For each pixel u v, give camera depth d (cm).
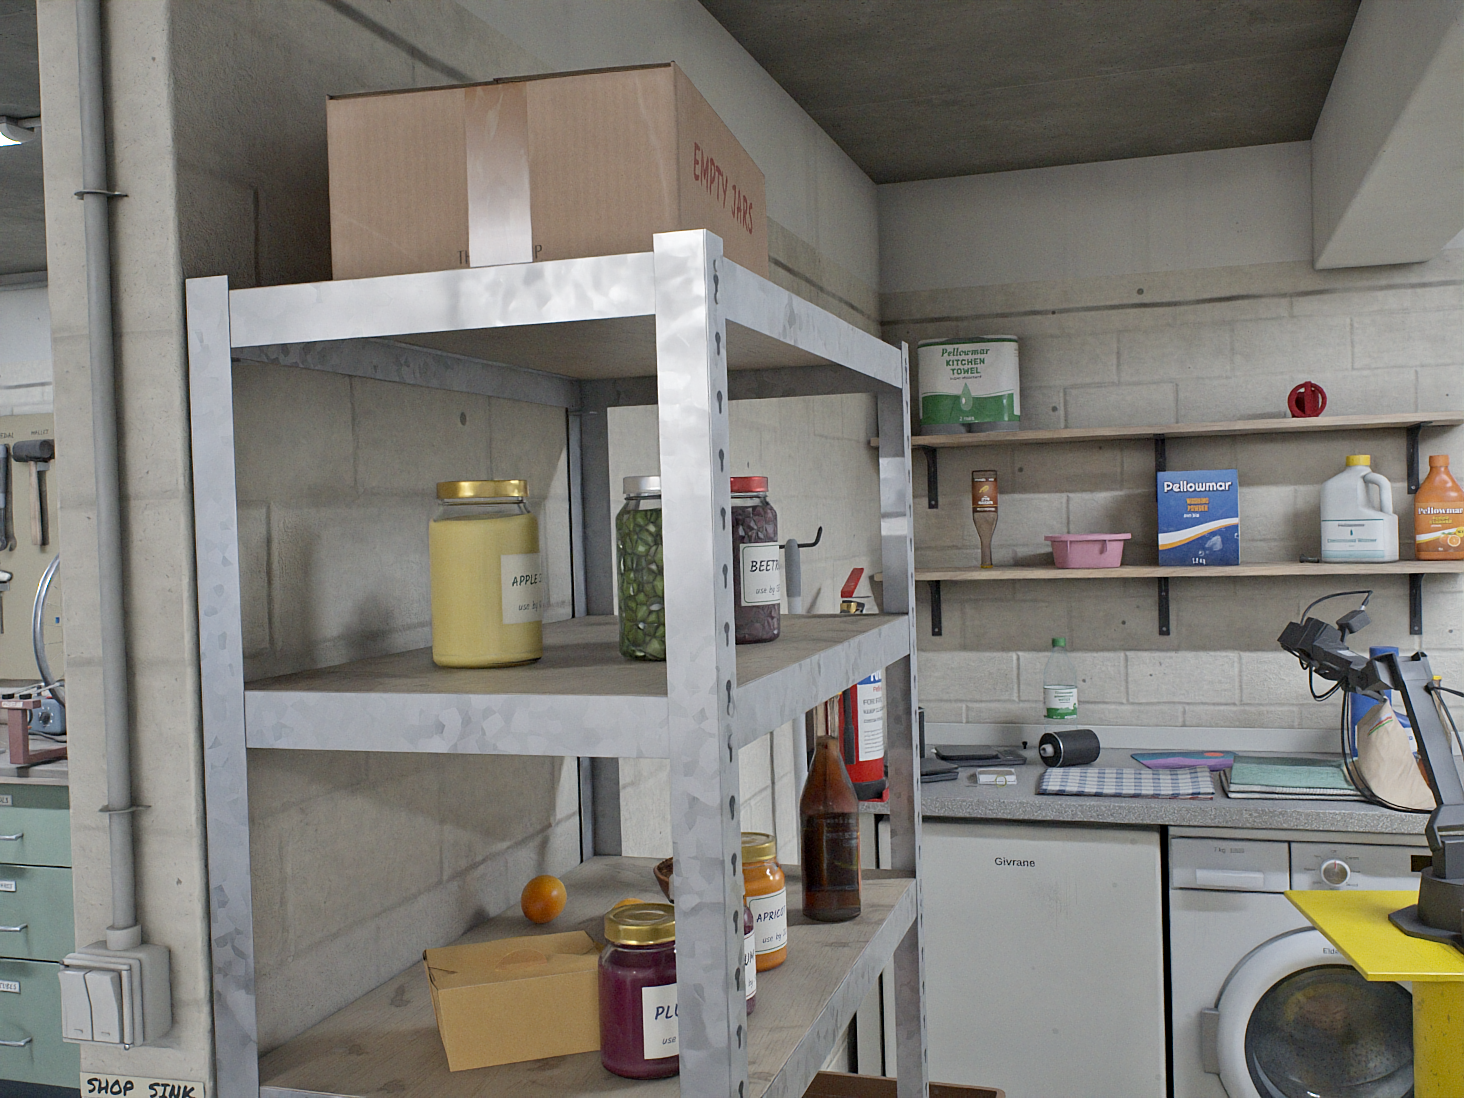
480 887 142.8
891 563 157.3
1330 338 312.3
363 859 122.7
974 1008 280.2
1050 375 331.3
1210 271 319.7
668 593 91.1
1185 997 270.5
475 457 143.8
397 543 129.2
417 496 132.7
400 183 103.4
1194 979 269.9
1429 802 257.9
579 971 105.9
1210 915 268.6
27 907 352.1
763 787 238.9
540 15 161.1
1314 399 300.8
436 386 135.5
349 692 99.0
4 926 354.5
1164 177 322.1
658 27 198.2
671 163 99.1
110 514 102.0
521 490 113.5
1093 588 329.8
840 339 125.4
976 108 279.5
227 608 101.6
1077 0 221.1
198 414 101.9
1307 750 314.9
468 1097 99.1
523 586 112.3
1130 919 270.3
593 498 168.2
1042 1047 276.3
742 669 105.1
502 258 101.8
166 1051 103.9
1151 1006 269.6
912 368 341.4
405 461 130.8
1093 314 327.9
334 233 104.5
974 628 338.7
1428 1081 214.1
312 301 98.8
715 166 111.2
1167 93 273.2
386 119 103.4
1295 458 315.3
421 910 131.7
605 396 167.2
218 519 101.6
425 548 133.9
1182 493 307.7
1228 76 263.4
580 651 123.2
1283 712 317.7
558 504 162.8
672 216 99.1
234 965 102.4
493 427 147.8
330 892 117.9
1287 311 314.9
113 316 103.3
